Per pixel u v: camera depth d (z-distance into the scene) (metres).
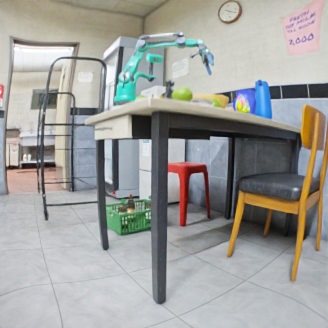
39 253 1.016
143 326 0.590
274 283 0.806
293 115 1.362
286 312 0.596
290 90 1.351
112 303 0.719
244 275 0.936
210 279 0.935
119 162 2.365
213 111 0.739
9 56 1.999
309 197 0.877
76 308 0.632
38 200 2.138
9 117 4.684
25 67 4.424
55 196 2.394
